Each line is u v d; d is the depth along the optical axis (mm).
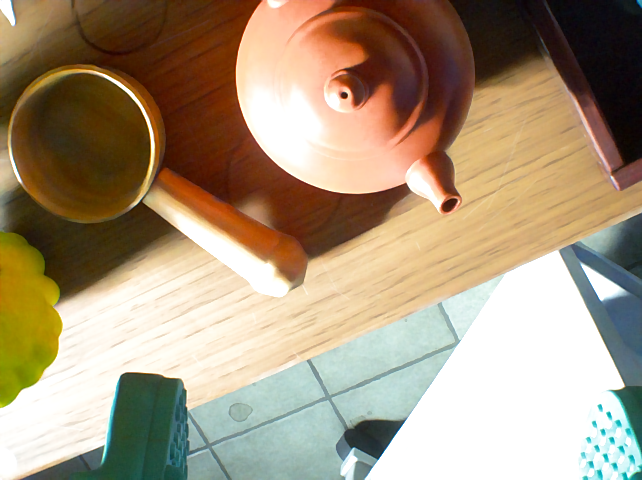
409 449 1034
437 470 1038
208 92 340
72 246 365
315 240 355
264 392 1273
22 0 335
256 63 283
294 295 362
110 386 384
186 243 360
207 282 364
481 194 343
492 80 329
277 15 278
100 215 330
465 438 1022
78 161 349
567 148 334
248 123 297
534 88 328
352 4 272
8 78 345
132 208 357
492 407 1007
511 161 338
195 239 335
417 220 348
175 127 345
